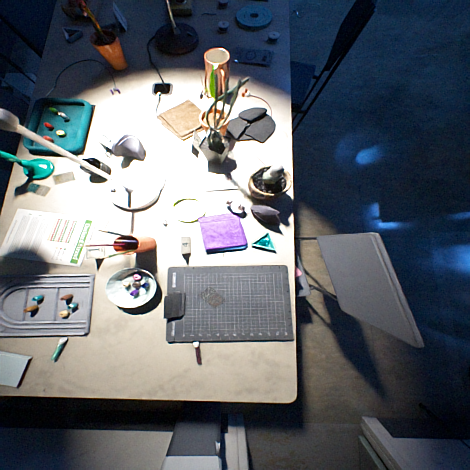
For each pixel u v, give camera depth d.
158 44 0.518
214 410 0.871
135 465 0.771
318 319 1.095
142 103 0.502
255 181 0.390
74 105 0.492
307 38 1.452
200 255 0.432
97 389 0.384
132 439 0.871
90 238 0.438
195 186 0.461
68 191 0.458
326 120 1.326
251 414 1.010
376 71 1.399
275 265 0.422
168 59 0.527
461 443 0.888
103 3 0.563
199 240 0.438
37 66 1.401
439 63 1.413
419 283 1.131
